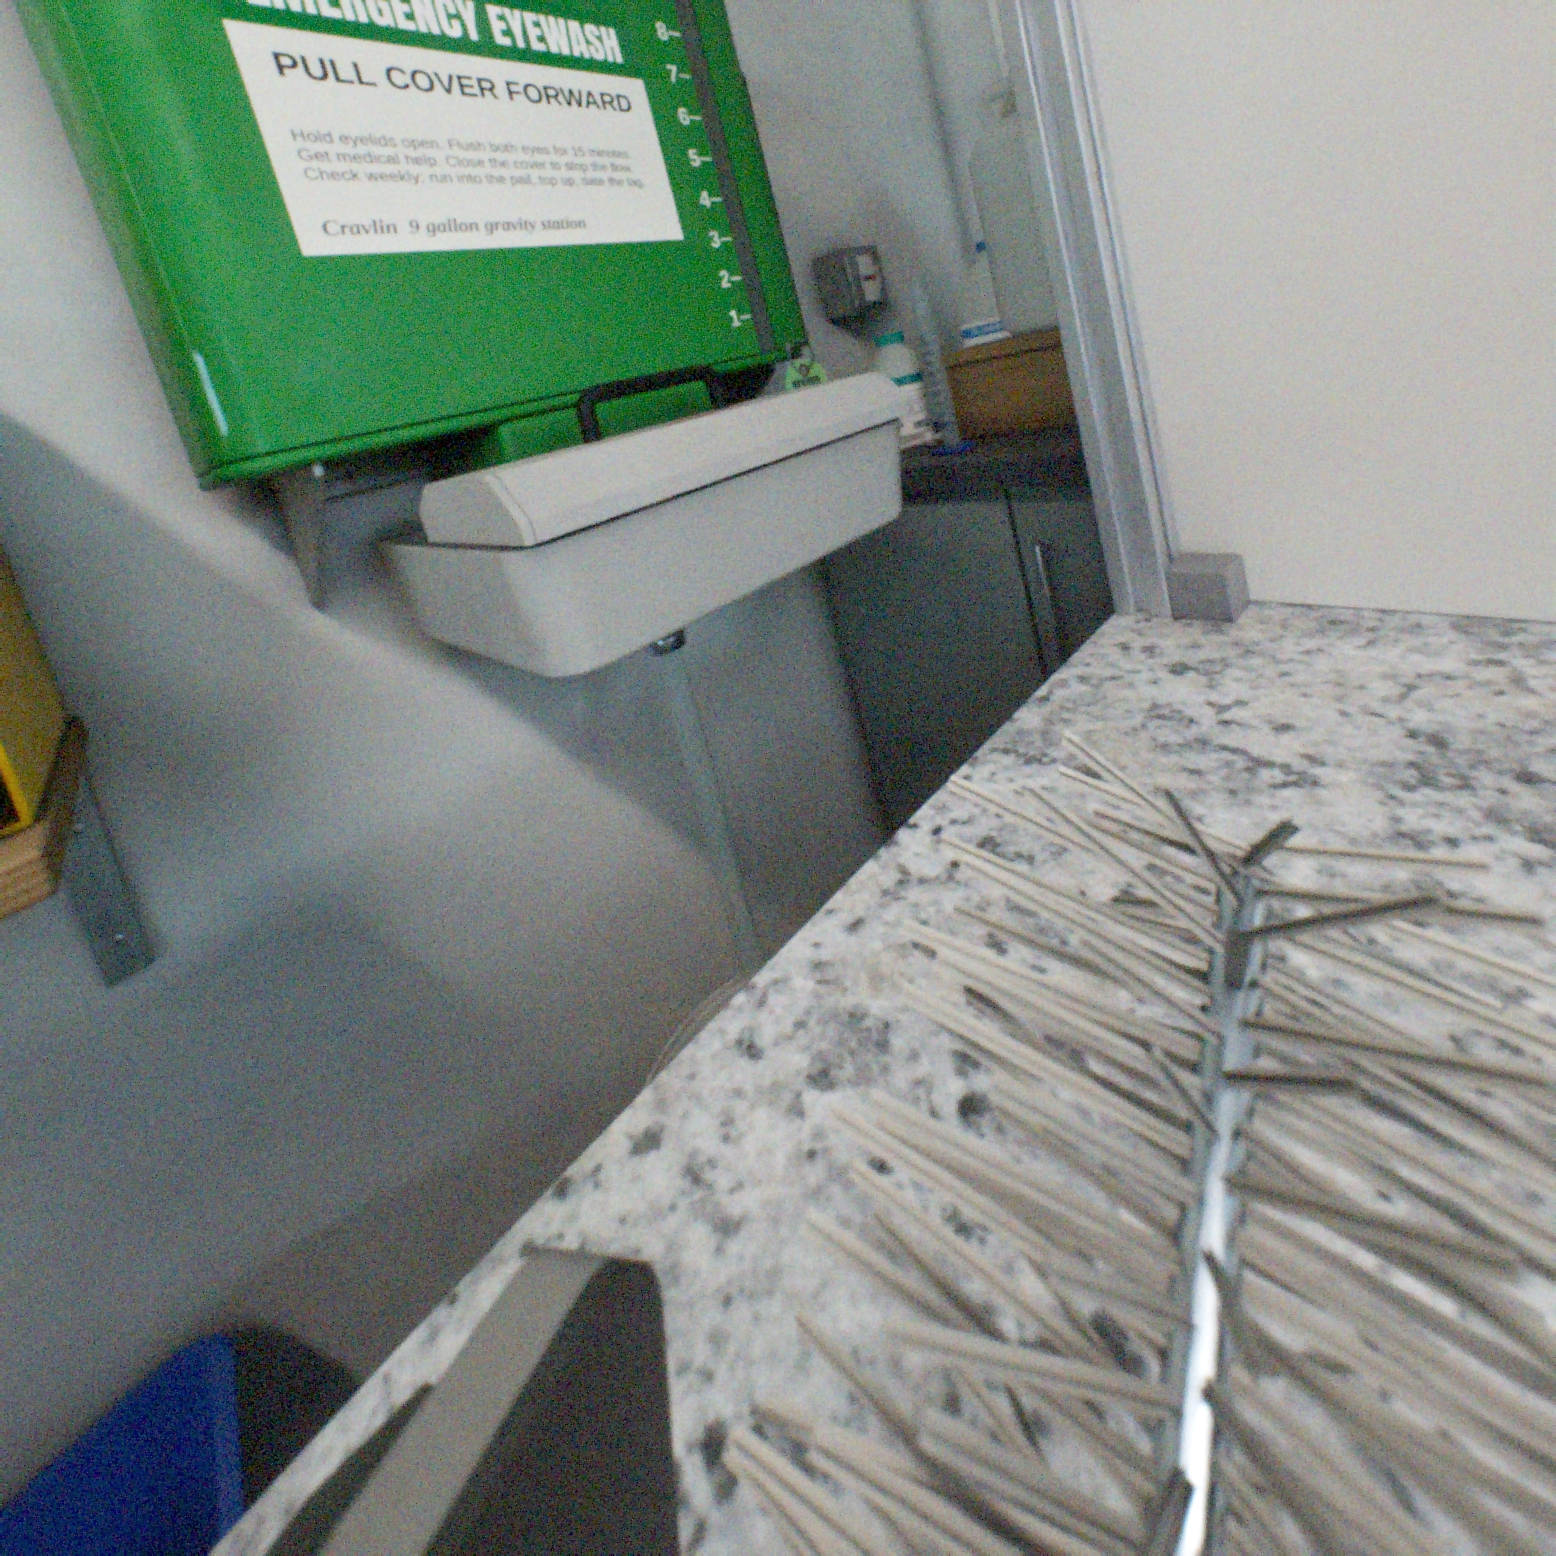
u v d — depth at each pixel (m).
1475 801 0.285
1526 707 0.331
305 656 0.631
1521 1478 0.139
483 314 0.538
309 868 0.623
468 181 0.538
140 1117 0.548
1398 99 0.379
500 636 0.443
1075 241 0.483
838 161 1.169
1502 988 0.217
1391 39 0.376
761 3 1.077
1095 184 0.464
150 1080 0.553
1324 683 0.382
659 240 0.651
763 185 0.746
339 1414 0.187
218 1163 0.575
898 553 0.928
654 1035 0.829
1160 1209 0.184
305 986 0.617
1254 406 0.461
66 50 0.420
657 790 0.854
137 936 0.547
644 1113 0.240
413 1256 0.658
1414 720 0.338
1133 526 0.496
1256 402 0.460
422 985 0.675
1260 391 0.457
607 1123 0.785
